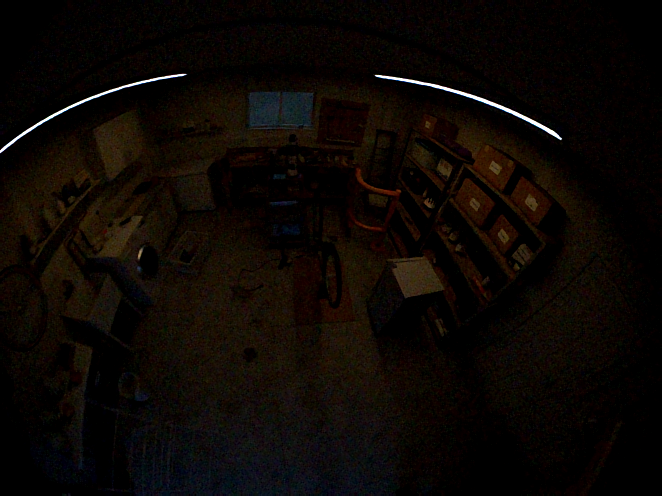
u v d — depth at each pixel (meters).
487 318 1.992
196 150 3.180
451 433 1.531
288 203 3.079
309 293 2.659
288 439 1.448
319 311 2.500
